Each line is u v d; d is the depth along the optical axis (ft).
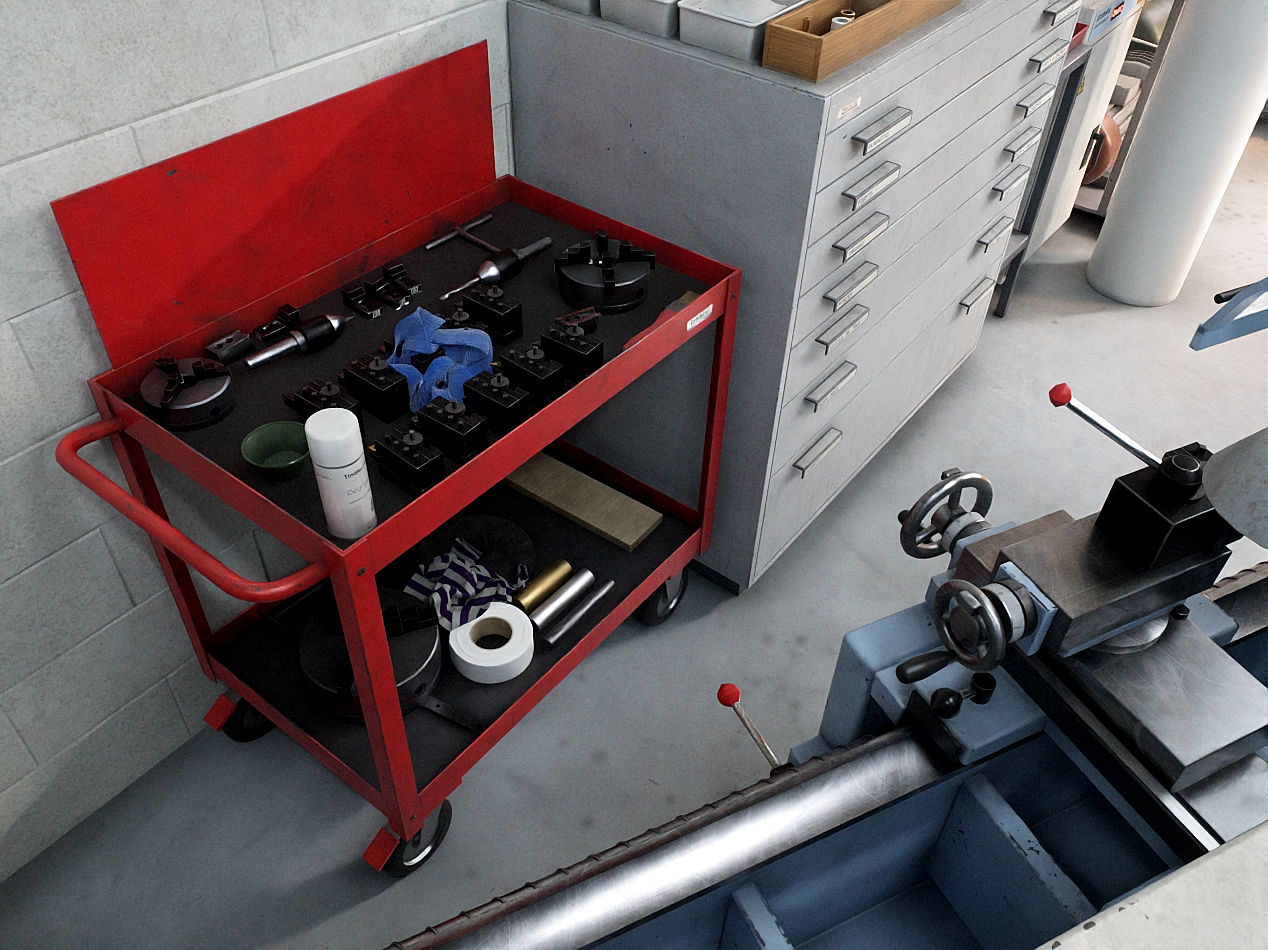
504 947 3.174
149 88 4.798
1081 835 4.571
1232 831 3.298
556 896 3.242
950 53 6.395
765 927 3.393
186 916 6.072
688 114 5.890
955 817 3.931
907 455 9.349
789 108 5.472
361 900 6.170
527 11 6.225
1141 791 3.329
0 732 5.704
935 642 4.032
